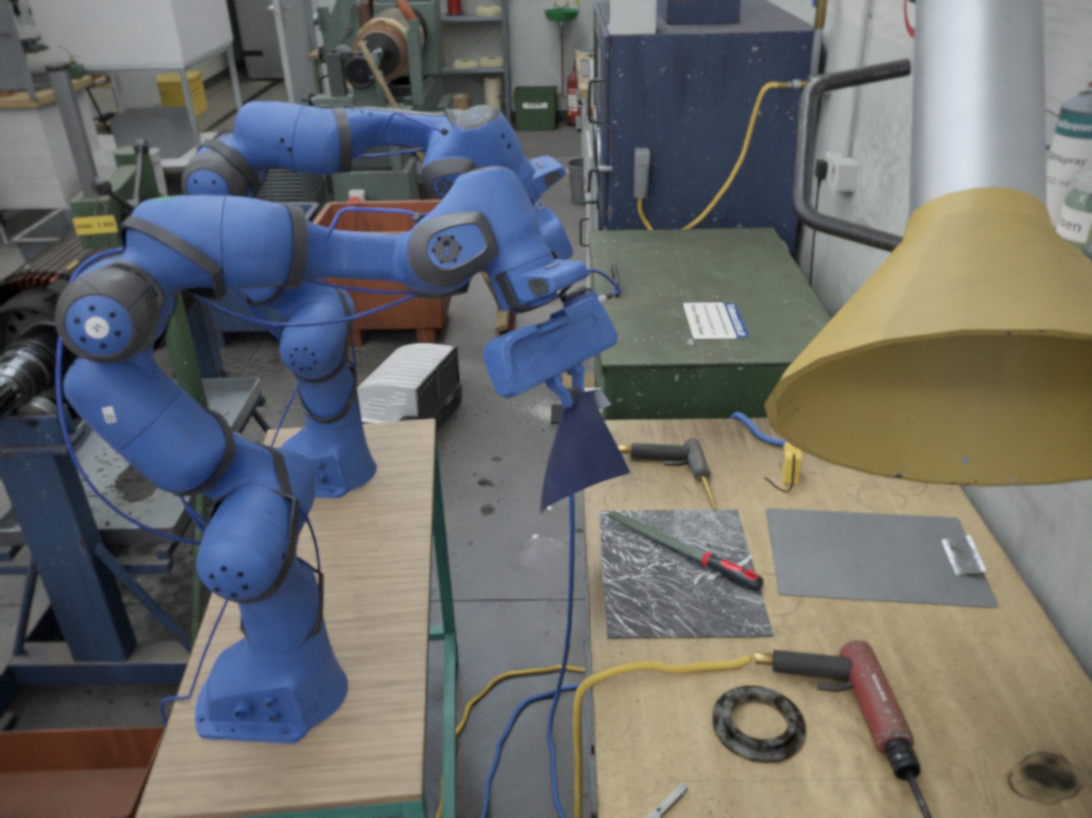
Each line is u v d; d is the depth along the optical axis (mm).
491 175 1109
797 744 1170
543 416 3581
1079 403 631
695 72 2602
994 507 1621
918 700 1238
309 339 1606
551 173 1550
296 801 1210
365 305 4043
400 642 1461
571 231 5477
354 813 1228
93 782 2146
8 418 1951
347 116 1526
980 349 670
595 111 3214
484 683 2389
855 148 2356
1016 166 598
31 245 3895
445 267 1090
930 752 1164
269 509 1148
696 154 2721
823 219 646
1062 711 1216
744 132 2686
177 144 6278
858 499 1640
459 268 1093
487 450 3375
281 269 1072
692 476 1716
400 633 1478
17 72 5032
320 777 1242
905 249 588
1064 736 1181
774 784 1128
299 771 1251
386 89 3751
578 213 5773
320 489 1823
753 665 1300
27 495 2045
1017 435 667
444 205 1111
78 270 1074
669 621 1377
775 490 1670
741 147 2709
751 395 2030
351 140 1525
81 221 1621
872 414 687
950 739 1181
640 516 1606
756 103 2597
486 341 4182
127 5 5605
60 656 2333
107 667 2312
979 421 679
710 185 2768
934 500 1632
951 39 644
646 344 2070
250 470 1182
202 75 9610
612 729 1208
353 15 6048
